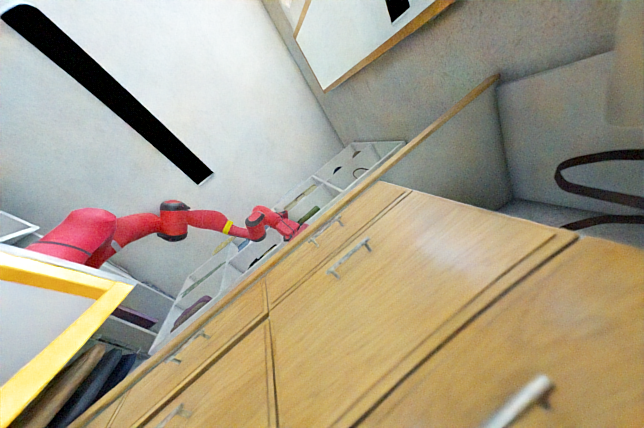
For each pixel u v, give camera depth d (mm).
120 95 1533
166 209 979
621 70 233
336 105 1736
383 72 1076
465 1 655
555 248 278
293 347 392
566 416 193
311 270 533
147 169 1767
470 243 338
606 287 231
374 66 1099
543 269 269
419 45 839
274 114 1916
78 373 1048
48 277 414
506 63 669
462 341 261
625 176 623
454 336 276
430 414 232
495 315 261
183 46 1592
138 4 1476
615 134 581
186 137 1772
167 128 1708
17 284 431
